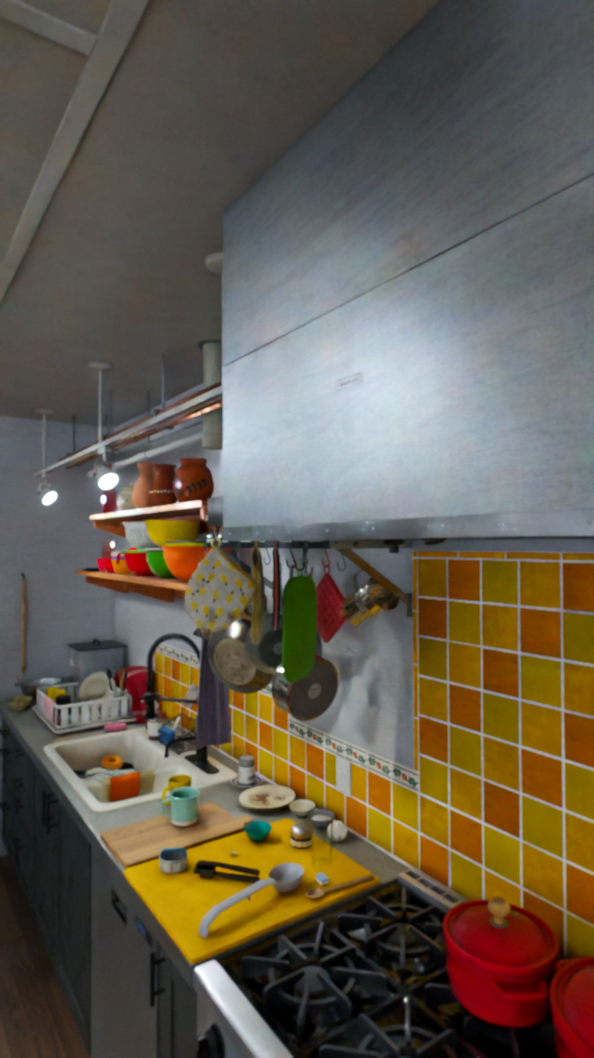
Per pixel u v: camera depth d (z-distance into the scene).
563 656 1.357
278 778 2.323
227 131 1.136
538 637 1.407
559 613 1.364
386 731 1.843
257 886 1.536
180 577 2.504
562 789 1.357
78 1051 2.216
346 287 1.030
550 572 1.383
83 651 3.601
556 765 1.367
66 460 2.998
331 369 1.061
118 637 3.933
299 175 1.149
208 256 1.624
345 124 1.035
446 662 1.636
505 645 1.481
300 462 1.139
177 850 1.718
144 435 2.691
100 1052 1.963
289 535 1.166
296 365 1.151
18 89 1.029
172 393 3.113
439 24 0.860
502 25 0.773
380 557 1.870
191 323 2.125
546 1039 1.146
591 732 1.301
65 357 2.506
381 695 1.863
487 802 1.523
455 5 0.836
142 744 2.867
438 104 0.861
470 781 1.567
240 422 1.331
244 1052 1.140
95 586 3.936
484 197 0.794
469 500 0.810
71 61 0.970
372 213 0.976
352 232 1.018
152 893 1.594
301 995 1.282
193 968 1.342
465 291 0.818
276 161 1.216
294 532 1.152
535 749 1.412
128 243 1.558
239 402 1.335
